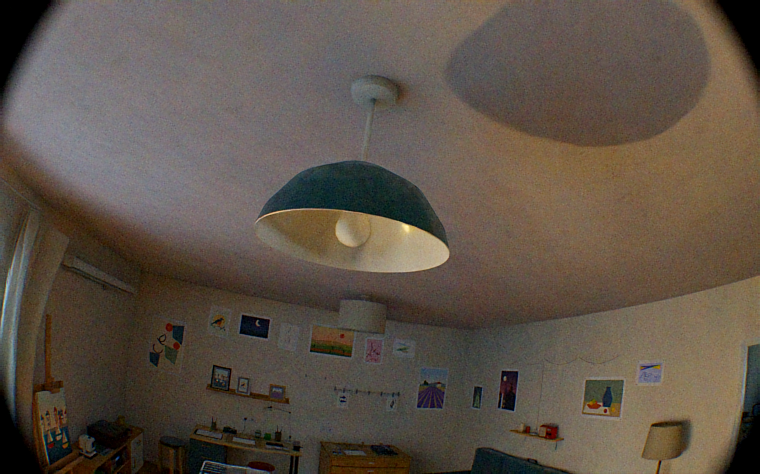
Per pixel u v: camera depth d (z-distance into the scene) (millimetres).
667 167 775
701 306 1962
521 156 892
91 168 1178
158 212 1658
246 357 4245
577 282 2053
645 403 2238
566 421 3046
